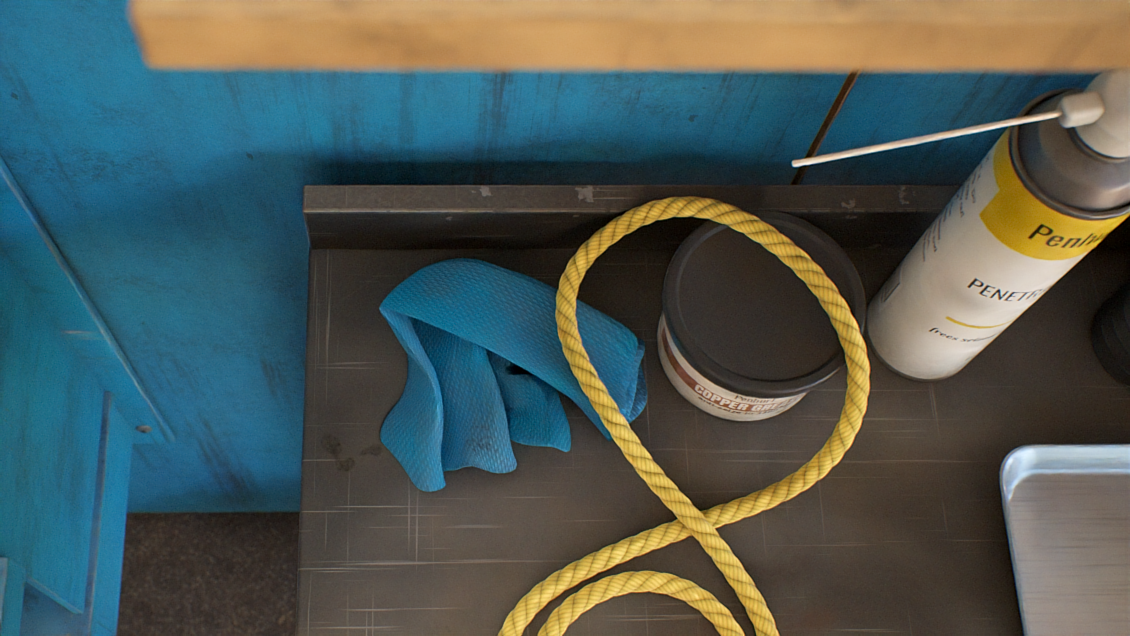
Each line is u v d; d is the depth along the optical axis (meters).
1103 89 0.523
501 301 0.716
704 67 0.251
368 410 0.735
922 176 0.783
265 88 0.685
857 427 0.680
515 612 0.686
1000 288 0.628
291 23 0.236
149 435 1.221
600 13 0.236
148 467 1.351
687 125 0.725
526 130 0.728
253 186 0.786
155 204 0.806
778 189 0.735
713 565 0.707
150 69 0.667
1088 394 0.747
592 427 0.734
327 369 0.744
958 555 0.712
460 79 0.679
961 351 0.703
